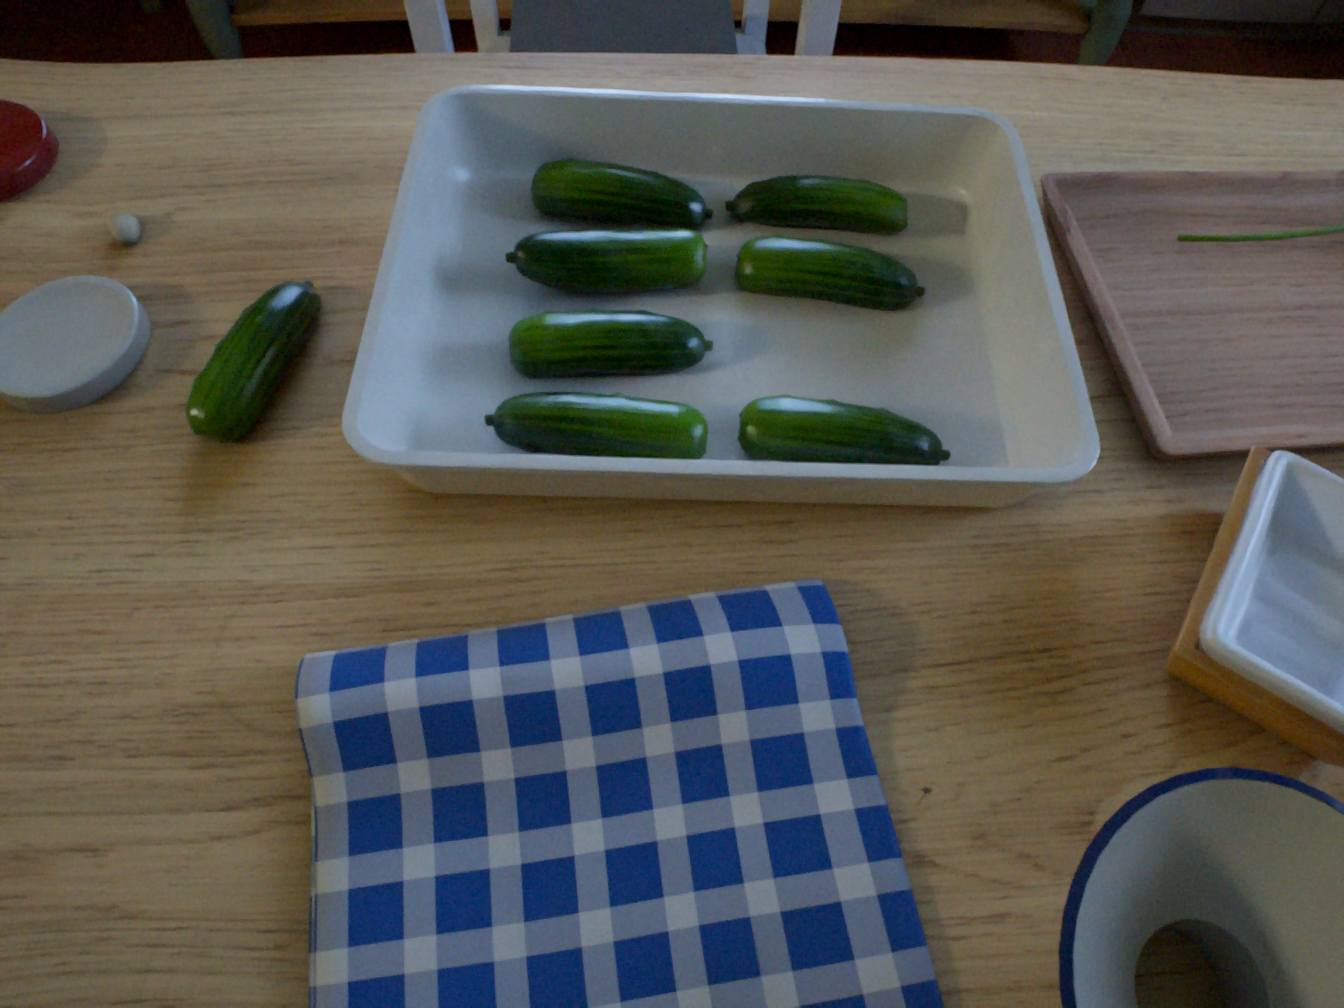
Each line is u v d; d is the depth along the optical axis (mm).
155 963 311
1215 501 431
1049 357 419
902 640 387
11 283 464
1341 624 374
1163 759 367
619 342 429
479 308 465
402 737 338
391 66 565
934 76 585
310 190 506
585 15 1362
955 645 388
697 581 397
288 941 318
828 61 587
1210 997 322
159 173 509
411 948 313
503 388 440
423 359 440
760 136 500
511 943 317
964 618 394
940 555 409
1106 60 1741
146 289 465
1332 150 574
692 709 351
